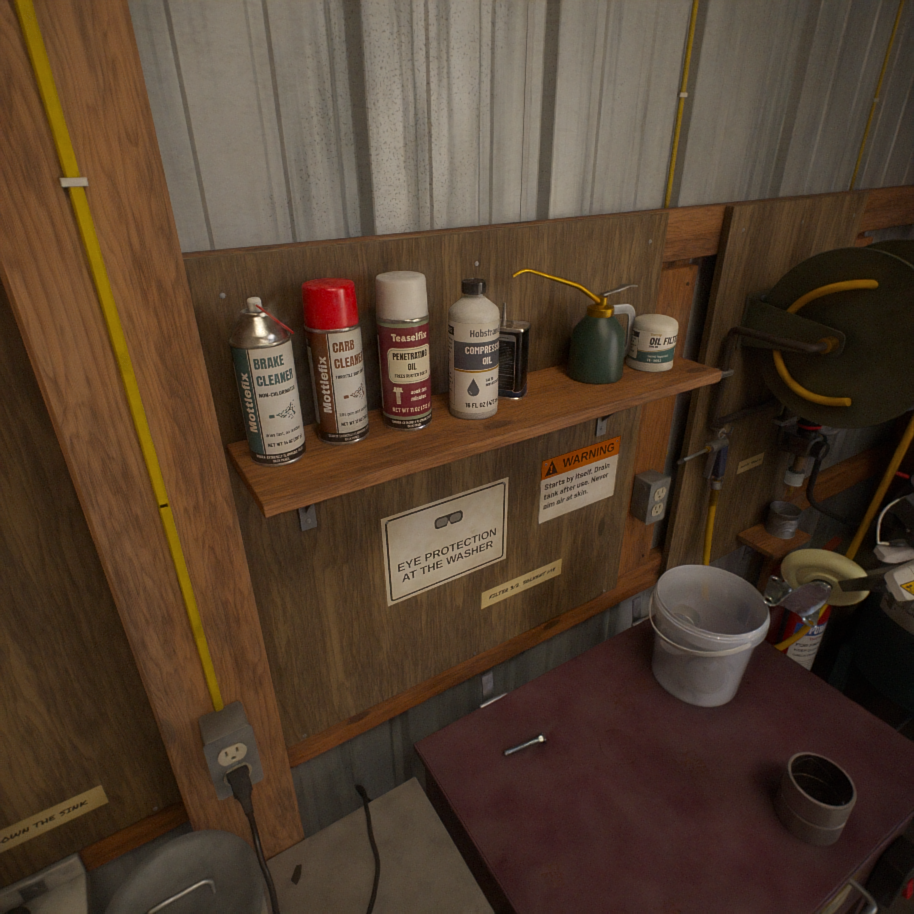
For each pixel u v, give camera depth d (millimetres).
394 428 796
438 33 762
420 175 824
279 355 661
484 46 802
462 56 789
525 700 1133
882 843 900
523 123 872
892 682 1822
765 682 1165
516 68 835
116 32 466
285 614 922
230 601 716
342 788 1235
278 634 930
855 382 1108
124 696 832
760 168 1176
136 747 874
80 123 476
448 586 1091
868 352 1077
